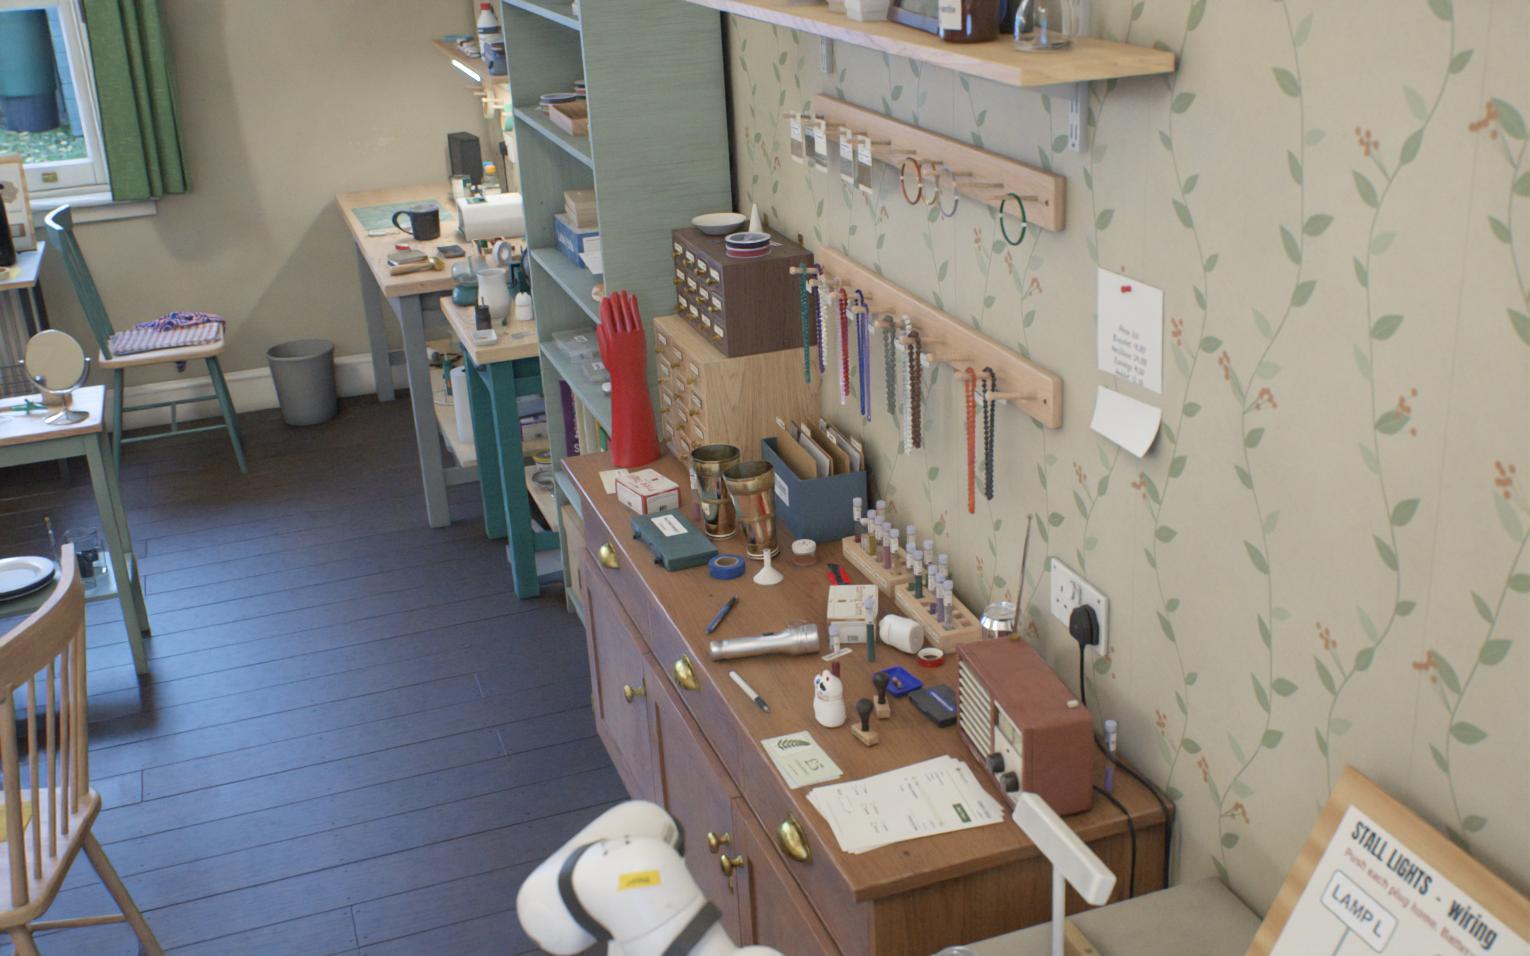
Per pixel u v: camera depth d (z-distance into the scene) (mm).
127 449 5896
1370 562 1615
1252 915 1913
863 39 2088
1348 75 1523
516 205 5224
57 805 2826
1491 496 1439
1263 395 1738
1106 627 2157
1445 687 1541
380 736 3896
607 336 3175
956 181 2166
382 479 5497
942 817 2057
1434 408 1489
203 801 3663
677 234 3193
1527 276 1355
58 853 2688
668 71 3214
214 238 5999
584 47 3142
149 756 3859
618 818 1440
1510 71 1334
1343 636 1678
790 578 2743
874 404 2834
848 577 2710
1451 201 1424
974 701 2167
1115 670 2161
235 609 4594
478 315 4405
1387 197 1501
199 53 5773
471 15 6052
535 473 4815
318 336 6250
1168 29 1789
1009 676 2099
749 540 2804
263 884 3356
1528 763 1453
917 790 2118
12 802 2479
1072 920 1919
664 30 3184
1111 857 2074
